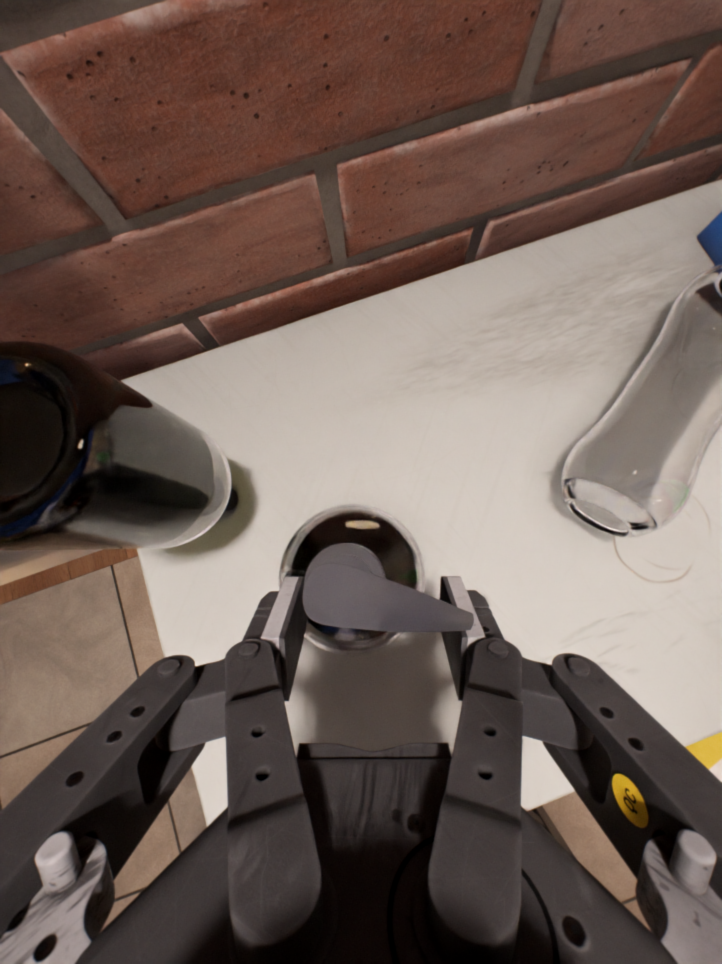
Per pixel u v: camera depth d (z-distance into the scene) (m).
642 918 0.960
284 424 0.314
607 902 0.060
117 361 0.327
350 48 0.182
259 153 0.211
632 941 0.056
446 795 0.068
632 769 0.080
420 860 0.065
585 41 0.214
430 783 0.076
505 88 0.224
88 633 1.094
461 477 0.305
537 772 0.269
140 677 0.101
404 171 0.252
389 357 0.323
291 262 0.293
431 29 0.186
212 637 0.287
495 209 0.317
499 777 0.071
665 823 0.074
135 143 0.188
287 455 0.310
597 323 0.325
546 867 0.064
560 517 0.298
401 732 0.275
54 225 0.209
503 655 0.106
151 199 0.215
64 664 1.081
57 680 1.074
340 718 0.277
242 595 0.292
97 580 1.118
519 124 0.248
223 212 0.237
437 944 0.054
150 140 0.189
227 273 0.282
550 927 0.057
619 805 0.084
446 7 0.180
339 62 0.185
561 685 0.100
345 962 0.054
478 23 0.190
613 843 0.086
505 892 0.054
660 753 0.081
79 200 0.204
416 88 0.208
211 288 0.290
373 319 0.329
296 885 0.055
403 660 0.283
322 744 0.085
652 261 0.334
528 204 0.325
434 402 0.315
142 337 0.314
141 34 0.154
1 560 1.128
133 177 0.201
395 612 0.115
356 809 0.072
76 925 0.062
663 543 0.294
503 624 0.286
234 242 0.259
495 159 0.267
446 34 0.190
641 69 0.245
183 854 0.067
